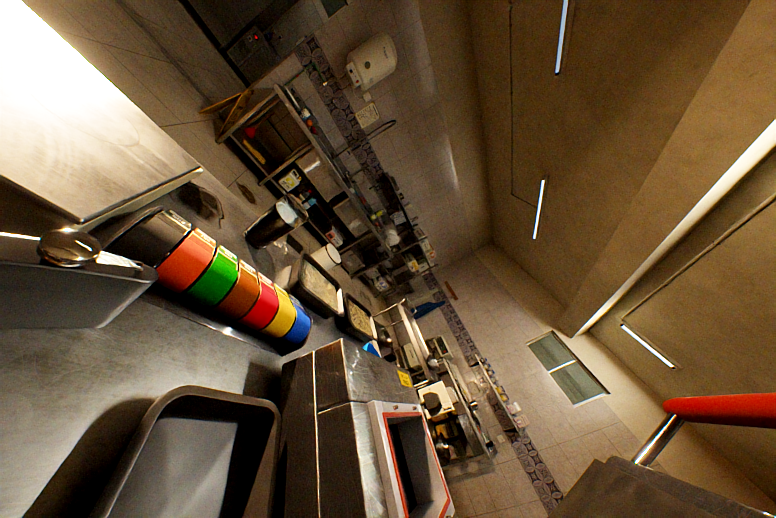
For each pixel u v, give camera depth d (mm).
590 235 2083
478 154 3167
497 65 2029
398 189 3075
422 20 1926
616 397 2296
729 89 715
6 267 79
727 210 1037
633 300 1922
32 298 99
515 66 1849
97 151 153
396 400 321
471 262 4750
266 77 1995
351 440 187
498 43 1866
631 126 1280
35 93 129
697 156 895
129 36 1372
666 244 1275
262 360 284
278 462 205
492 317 3764
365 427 208
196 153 1507
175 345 194
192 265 194
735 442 1511
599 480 197
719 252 1149
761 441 1331
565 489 2064
